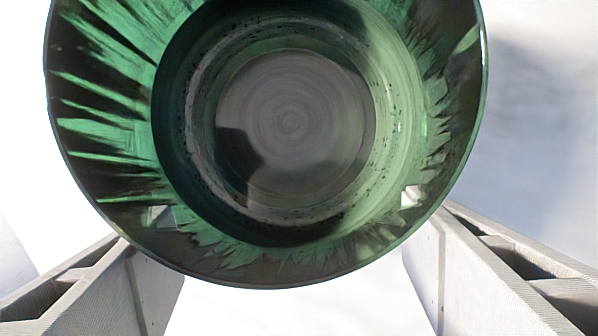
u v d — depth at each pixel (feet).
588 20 0.537
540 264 0.192
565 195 0.543
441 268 0.239
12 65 0.551
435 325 0.254
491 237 0.215
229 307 0.555
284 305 0.554
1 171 0.556
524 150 0.543
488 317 0.185
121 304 0.225
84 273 0.212
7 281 2.769
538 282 0.170
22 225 0.557
